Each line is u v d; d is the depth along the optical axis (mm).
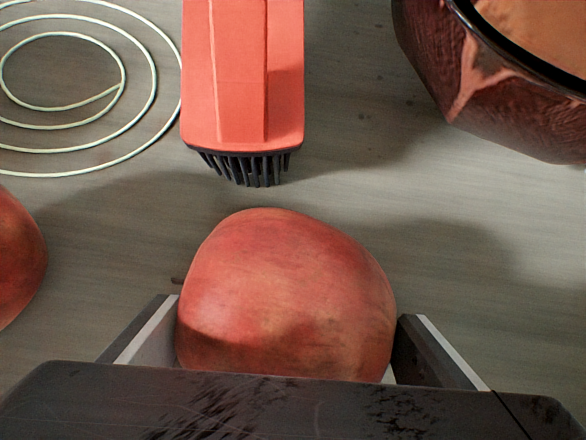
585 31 110
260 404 63
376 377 119
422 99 212
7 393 66
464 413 66
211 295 109
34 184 183
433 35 145
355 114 206
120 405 60
